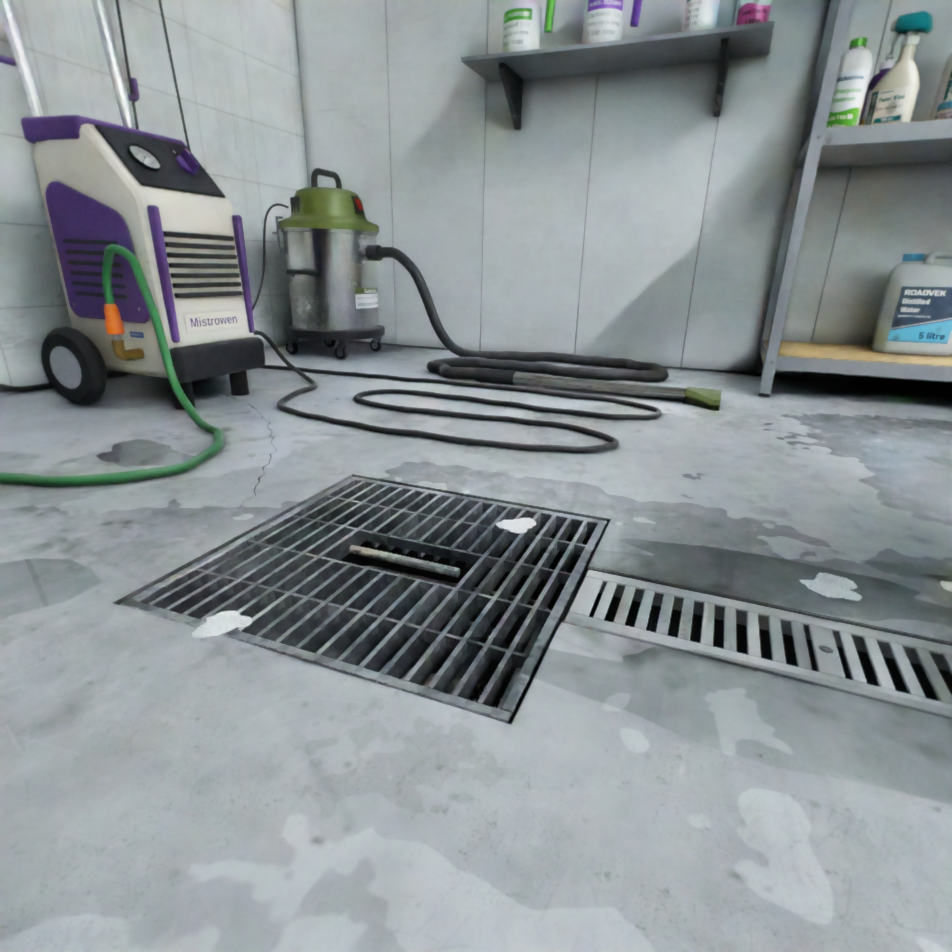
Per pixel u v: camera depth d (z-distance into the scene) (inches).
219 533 31.51
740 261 78.63
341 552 31.26
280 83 89.99
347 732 18.57
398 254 81.96
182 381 53.51
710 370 84.36
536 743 18.32
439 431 51.27
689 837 15.54
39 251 62.77
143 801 16.20
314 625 24.99
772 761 17.98
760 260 77.76
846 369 64.31
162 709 19.38
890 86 59.12
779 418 58.48
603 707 19.87
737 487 39.97
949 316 65.67
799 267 76.44
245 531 31.80
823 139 59.15
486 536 32.49
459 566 38.42
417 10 84.15
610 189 81.76
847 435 53.05
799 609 25.92
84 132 48.99
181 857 14.75
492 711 19.66
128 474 38.01
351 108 91.88
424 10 83.81
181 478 39.04
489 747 18.12
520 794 16.59
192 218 53.55
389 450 45.83
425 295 82.68
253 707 19.51
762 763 17.89
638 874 14.58
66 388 55.92
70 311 55.92
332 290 82.50
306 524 33.03
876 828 16.03
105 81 66.65
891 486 40.89
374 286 87.05
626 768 17.53
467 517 34.62
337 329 84.43
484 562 29.88
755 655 22.82
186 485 37.89
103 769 17.17
